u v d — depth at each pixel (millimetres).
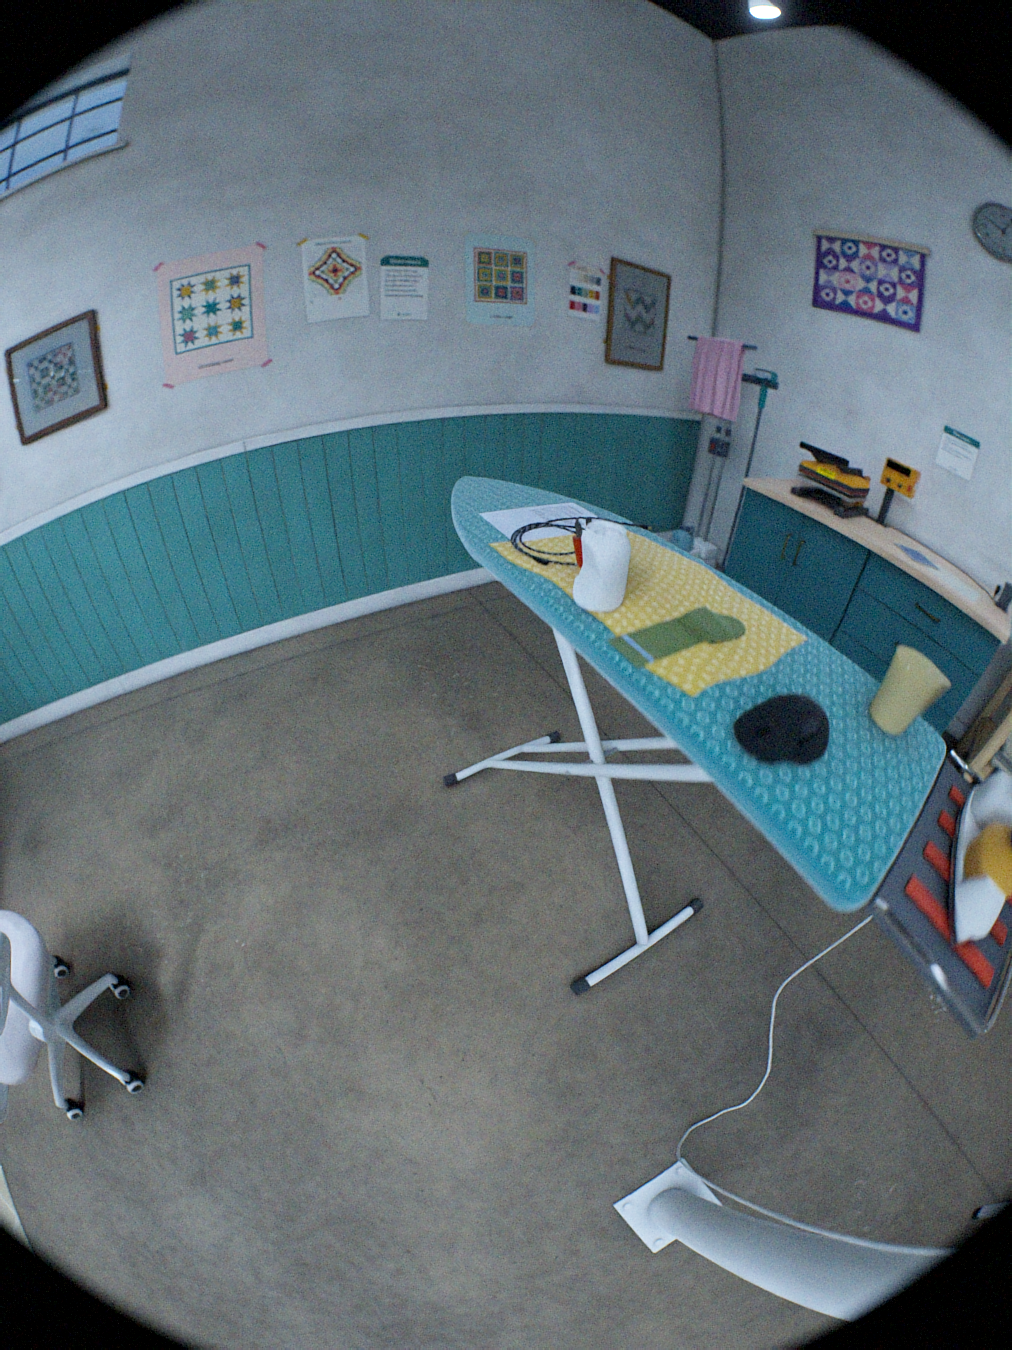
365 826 1325
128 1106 513
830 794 368
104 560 1391
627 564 571
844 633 1601
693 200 1443
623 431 2316
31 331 678
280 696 1770
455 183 1111
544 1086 754
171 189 643
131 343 982
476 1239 427
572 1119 682
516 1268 357
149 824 1235
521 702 1773
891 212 718
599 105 915
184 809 1305
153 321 980
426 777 1484
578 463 2319
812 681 506
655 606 631
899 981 779
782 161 972
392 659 1971
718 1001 883
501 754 1514
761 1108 621
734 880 1162
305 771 1479
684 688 492
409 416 1748
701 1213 335
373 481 1862
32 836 1075
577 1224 453
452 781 1442
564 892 1171
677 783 1462
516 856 1263
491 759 1497
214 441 1409
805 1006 816
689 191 1394
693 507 2900
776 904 1080
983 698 1355
